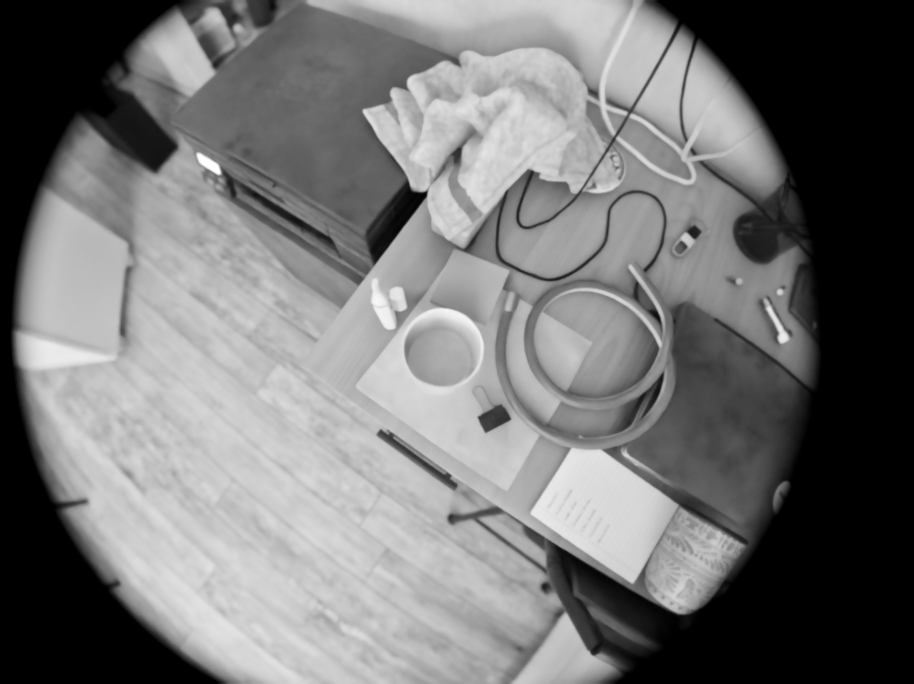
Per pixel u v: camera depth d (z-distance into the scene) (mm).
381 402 413
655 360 384
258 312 1227
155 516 1065
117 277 1178
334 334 436
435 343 422
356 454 1104
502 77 426
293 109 513
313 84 525
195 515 1066
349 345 432
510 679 922
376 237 494
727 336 398
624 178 480
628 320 430
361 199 470
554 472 390
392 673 938
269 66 540
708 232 452
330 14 570
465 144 490
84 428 1141
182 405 1154
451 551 1027
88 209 1372
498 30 528
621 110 503
